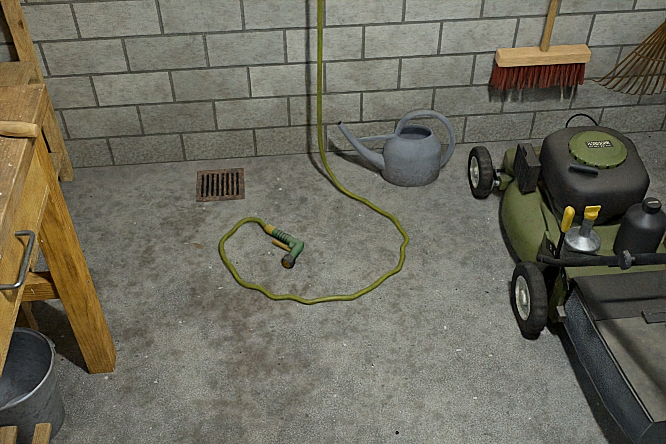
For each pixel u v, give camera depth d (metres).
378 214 2.461
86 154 2.596
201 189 2.550
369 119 2.612
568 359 2.045
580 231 2.049
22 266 1.278
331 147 2.681
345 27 2.354
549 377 2.004
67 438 1.876
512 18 2.391
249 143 2.633
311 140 2.651
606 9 2.402
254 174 2.608
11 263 1.311
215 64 2.400
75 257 1.718
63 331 2.117
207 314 2.160
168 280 2.255
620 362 1.712
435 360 2.044
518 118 2.674
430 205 2.492
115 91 2.432
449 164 2.645
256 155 2.673
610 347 1.751
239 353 2.062
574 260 1.820
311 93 2.513
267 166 2.639
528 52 2.394
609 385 1.743
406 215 2.457
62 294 1.785
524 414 1.923
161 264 2.302
